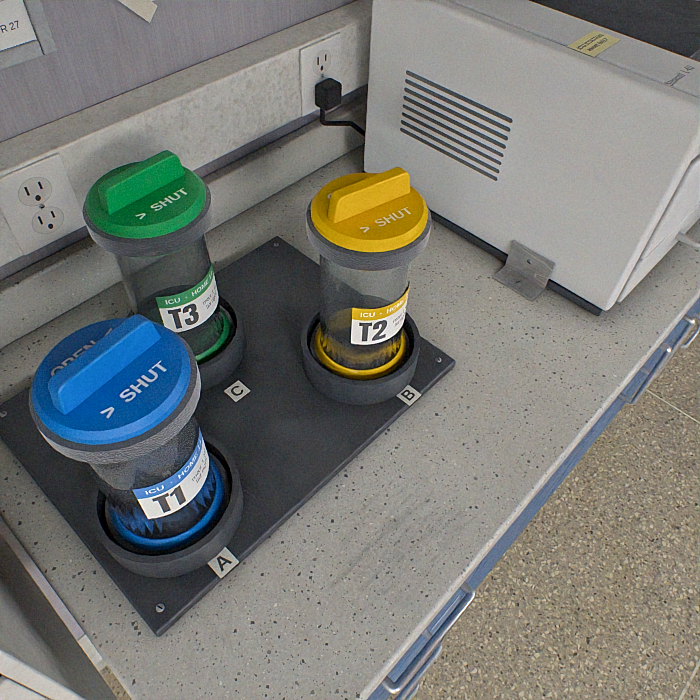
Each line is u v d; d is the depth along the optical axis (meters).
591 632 1.357
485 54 0.641
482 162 0.722
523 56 0.612
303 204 0.860
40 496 0.569
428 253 0.802
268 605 0.513
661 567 1.456
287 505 0.558
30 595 0.636
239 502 0.535
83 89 0.603
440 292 0.757
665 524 1.526
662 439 1.684
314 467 0.584
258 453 0.592
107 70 0.610
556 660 1.319
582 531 1.507
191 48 0.666
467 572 0.539
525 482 0.594
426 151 0.776
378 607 0.515
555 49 0.590
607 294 0.702
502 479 0.595
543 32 0.613
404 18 0.687
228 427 0.609
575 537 1.497
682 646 1.344
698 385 1.808
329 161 0.921
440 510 0.572
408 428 0.629
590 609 1.389
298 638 0.498
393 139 0.805
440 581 0.530
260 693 0.472
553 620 1.371
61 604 1.107
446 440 0.621
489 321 0.728
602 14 0.743
